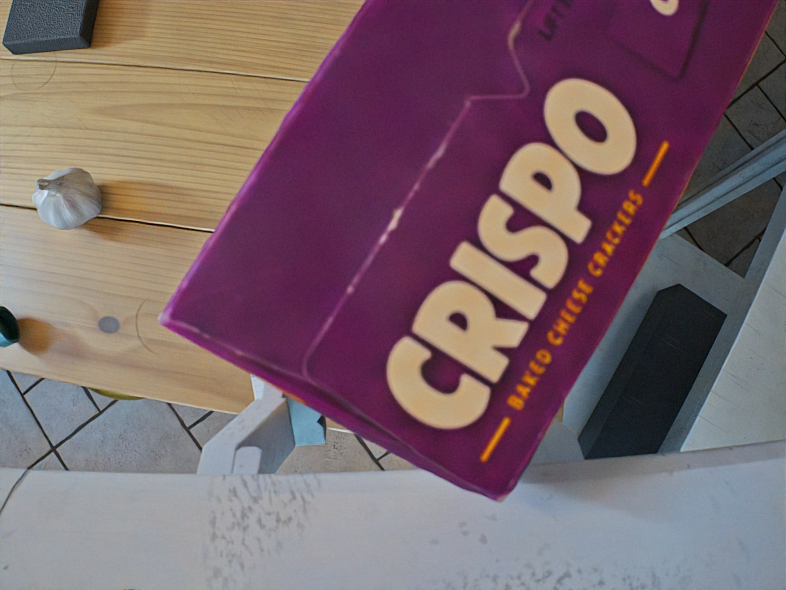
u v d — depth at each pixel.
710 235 1.403
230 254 0.081
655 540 0.100
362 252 0.085
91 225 0.499
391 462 1.316
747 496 0.106
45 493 0.108
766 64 1.473
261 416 0.139
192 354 0.487
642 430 1.089
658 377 1.103
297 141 0.081
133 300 0.491
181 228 0.506
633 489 0.110
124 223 0.500
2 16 0.526
